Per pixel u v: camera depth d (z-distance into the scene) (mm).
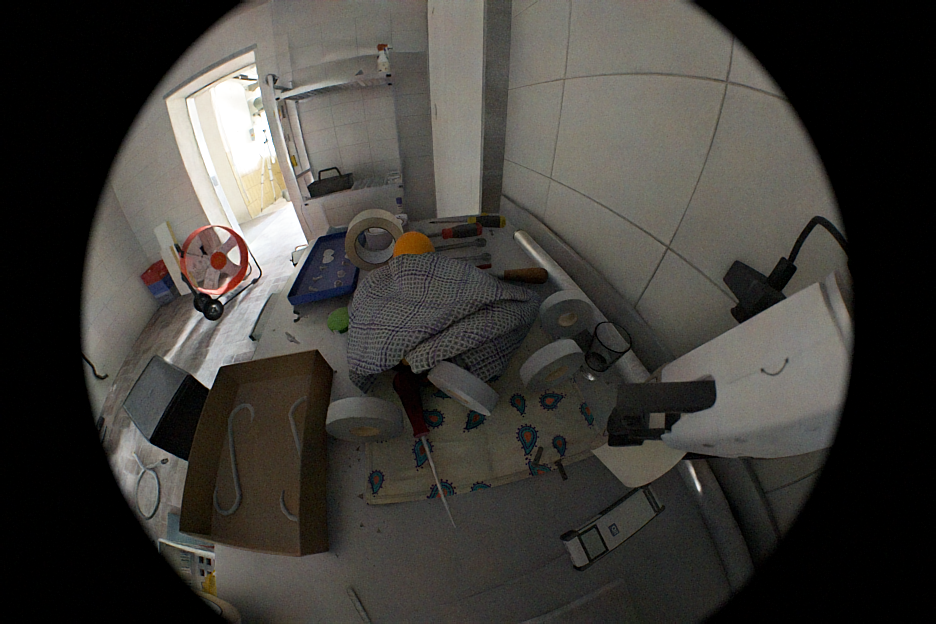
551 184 437
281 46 907
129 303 1174
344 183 1706
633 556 133
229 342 1343
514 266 469
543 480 200
